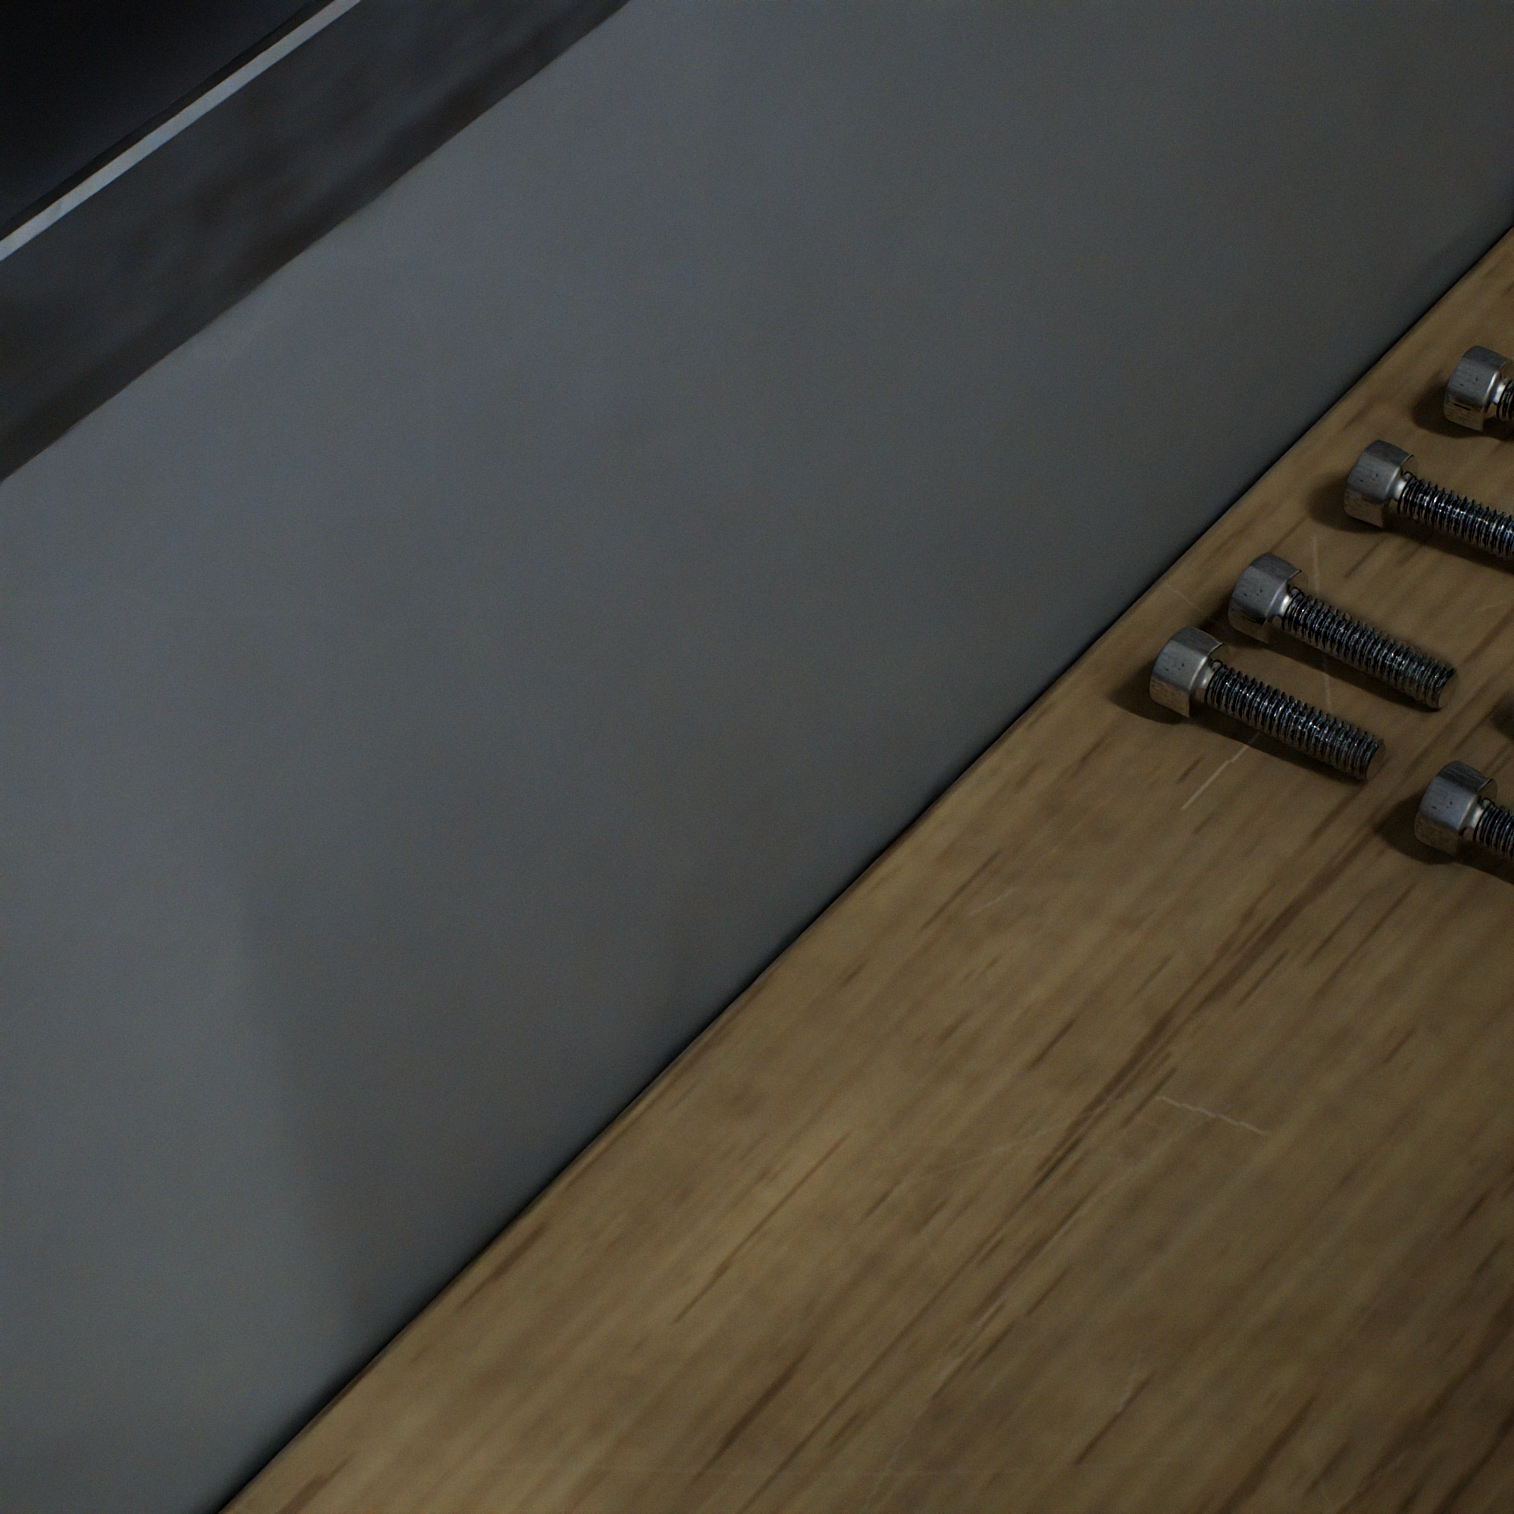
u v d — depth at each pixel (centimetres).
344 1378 29.2
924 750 32.5
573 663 28.0
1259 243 33.8
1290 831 31.8
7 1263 25.4
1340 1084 29.8
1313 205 34.4
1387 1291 28.3
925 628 31.8
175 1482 27.9
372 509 25.5
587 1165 30.0
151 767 24.7
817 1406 28.1
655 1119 30.2
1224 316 33.8
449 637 26.7
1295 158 33.8
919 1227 29.2
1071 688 33.2
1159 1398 27.9
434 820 27.3
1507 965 30.5
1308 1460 27.4
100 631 23.8
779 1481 27.7
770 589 29.7
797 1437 28.0
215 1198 27.0
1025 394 31.6
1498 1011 30.2
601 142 25.9
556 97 25.3
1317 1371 27.9
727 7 26.4
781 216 27.9
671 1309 28.9
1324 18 33.2
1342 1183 29.1
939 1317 28.6
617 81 25.8
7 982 24.4
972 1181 29.5
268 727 25.5
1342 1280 28.5
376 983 27.5
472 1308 29.1
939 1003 30.8
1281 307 34.6
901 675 31.8
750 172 27.4
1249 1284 28.5
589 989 29.8
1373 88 34.4
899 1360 28.3
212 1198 27.0
